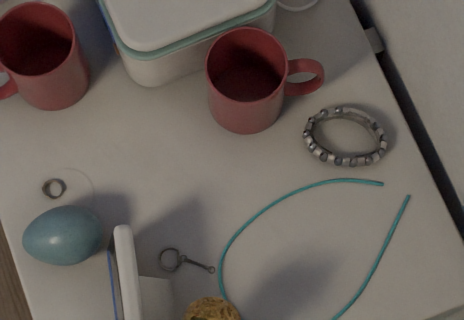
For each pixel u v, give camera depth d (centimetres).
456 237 94.9
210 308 80.7
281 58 92.2
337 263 94.2
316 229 95.2
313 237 94.9
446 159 97.3
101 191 96.3
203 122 98.4
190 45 92.1
